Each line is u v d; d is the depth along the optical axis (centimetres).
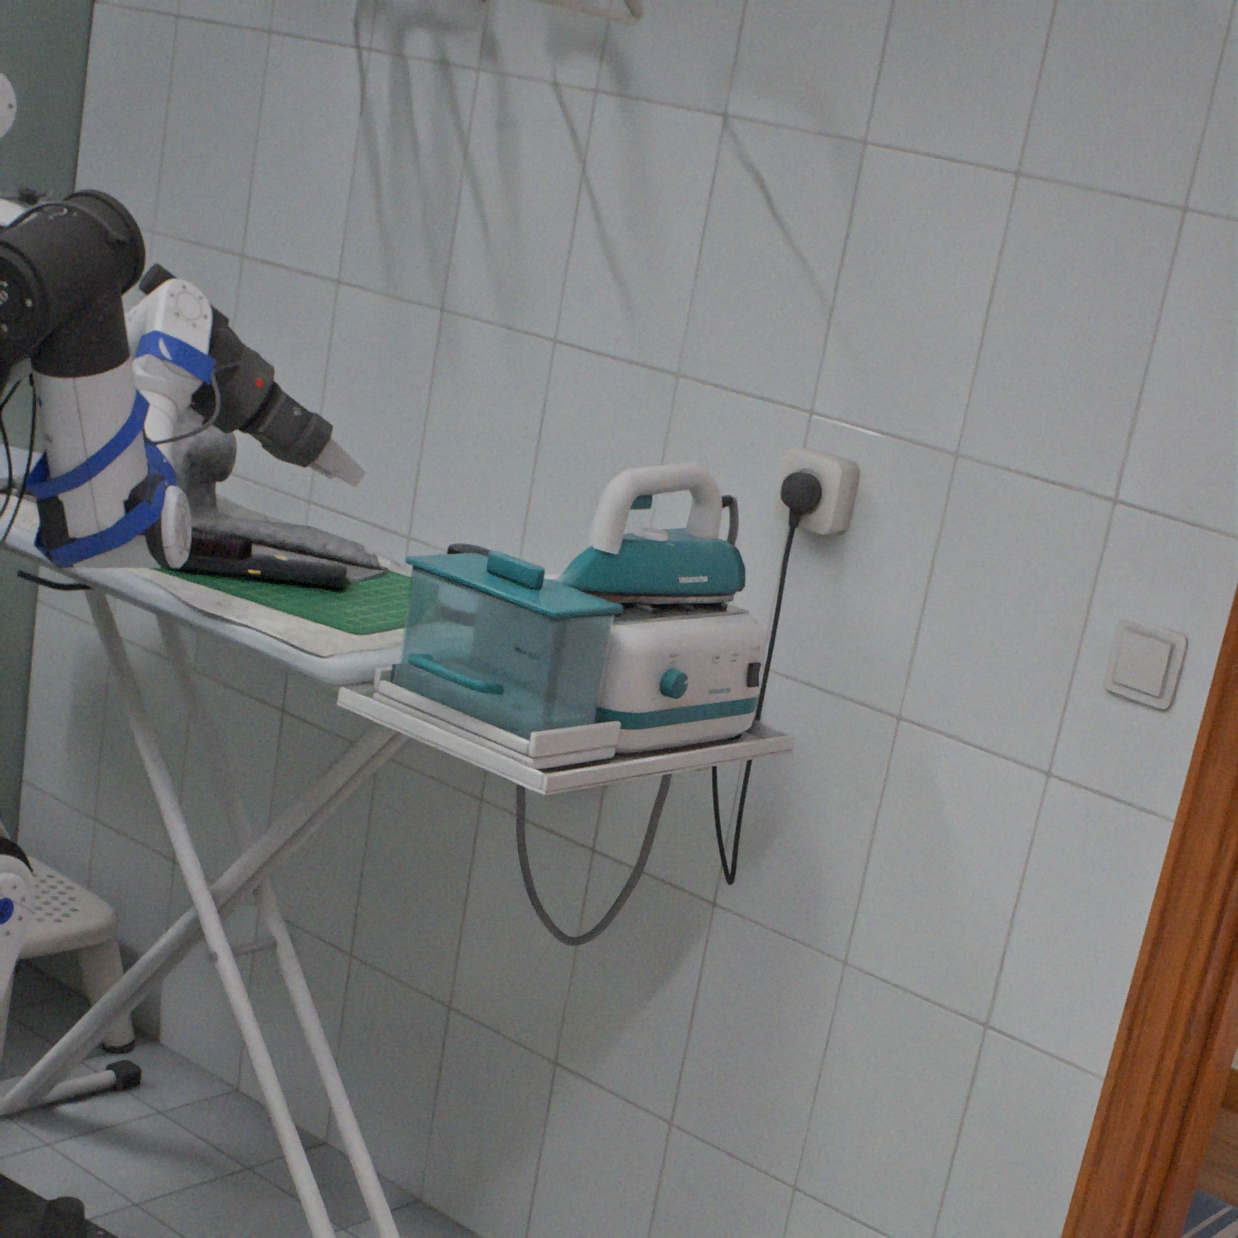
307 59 282.9
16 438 324.2
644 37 249.7
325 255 287.0
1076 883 235.4
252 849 262.0
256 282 295.9
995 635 236.0
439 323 276.8
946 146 228.7
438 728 215.1
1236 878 224.0
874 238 236.1
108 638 267.5
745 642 231.2
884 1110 256.3
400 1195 308.3
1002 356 229.4
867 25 231.7
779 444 248.6
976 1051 247.1
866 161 234.9
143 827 331.6
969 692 239.3
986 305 229.4
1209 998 230.5
